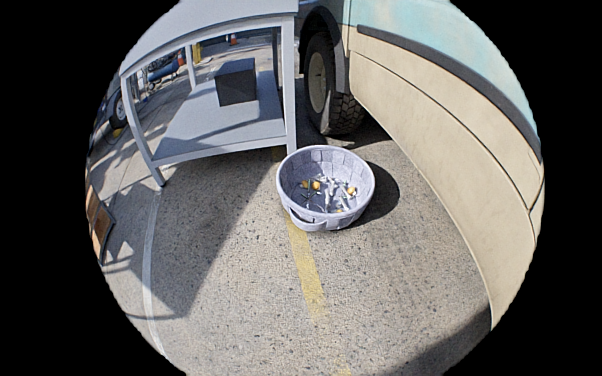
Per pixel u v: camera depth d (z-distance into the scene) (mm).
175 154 1016
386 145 1487
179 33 538
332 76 1045
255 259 891
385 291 798
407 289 796
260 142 1119
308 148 1125
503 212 279
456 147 399
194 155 1062
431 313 700
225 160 1333
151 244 872
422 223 1035
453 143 406
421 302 745
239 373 506
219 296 754
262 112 1299
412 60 448
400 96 562
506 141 247
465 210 405
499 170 282
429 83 422
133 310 546
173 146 1066
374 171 1294
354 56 760
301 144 1456
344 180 1202
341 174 1225
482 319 584
